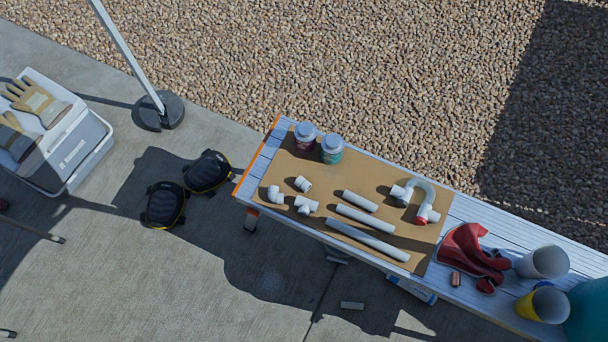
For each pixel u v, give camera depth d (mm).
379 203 1161
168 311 1570
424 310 1572
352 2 2024
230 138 1797
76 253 1639
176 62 1922
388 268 1108
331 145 1109
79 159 1643
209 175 1683
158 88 1876
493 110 1847
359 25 1981
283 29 1978
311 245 1650
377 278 1609
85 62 1918
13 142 1401
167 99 1804
